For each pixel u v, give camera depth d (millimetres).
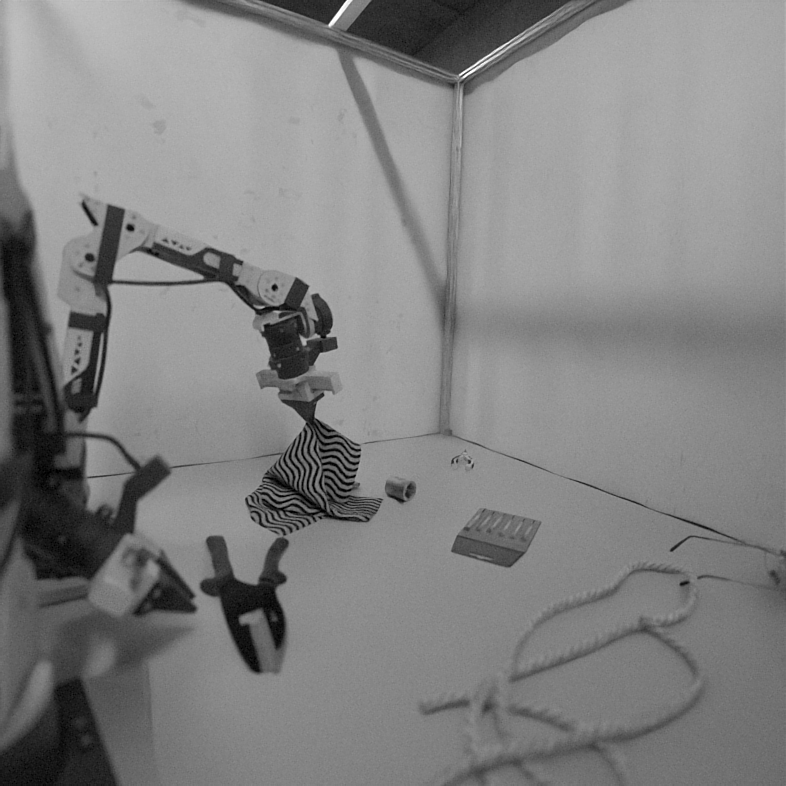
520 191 1066
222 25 904
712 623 499
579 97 908
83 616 482
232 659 433
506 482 957
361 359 1189
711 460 745
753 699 388
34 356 354
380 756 337
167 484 885
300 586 562
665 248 787
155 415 956
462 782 317
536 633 484
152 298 920
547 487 933
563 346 984
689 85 725
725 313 713
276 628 469
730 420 714
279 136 1002
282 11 936
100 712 343
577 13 895
